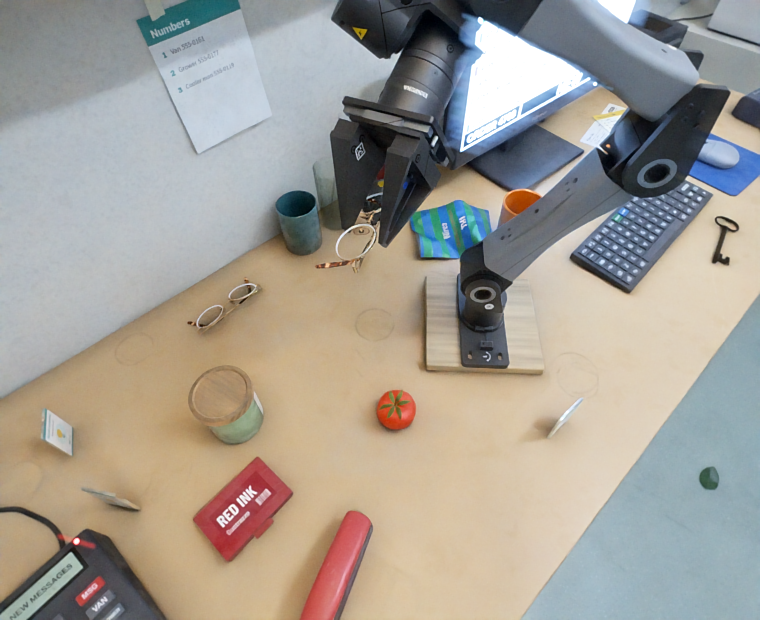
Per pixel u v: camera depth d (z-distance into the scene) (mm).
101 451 667
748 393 1513
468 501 621
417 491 629
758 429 1439
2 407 710
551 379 731
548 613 1154
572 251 899
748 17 1472
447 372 740
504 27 396
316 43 751
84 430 686
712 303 819
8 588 563
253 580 566
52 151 577
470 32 413
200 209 780
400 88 417
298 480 639
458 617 542
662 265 874
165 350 770
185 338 785
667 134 449
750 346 1622
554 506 616
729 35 1545
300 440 674
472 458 656
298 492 629
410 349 767
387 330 791
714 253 884
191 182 738
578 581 1196
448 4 413
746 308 811
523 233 599
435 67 417
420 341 777
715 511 1295
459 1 432
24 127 543
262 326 798
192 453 664
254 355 763
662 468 1369
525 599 552
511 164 1046
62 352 753
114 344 779
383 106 413
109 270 727
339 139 427
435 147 422
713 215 957
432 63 417
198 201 768
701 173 1034
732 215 956
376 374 739
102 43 549
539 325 794
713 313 805
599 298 828
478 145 901
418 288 847
